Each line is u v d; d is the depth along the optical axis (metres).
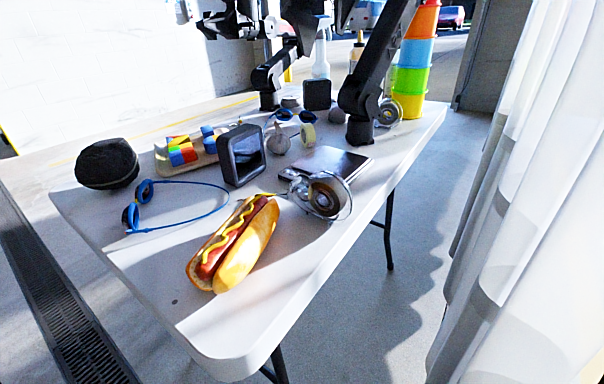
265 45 4.294
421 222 1.458
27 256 1.378
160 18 3.251
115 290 1.169
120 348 0.952
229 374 0.244
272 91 0.862
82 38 2.710
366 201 0.422
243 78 4.576
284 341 0.948
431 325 0.971
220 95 4.290
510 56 2.648
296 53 0.953
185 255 0.340
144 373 0.878
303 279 0.300
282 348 0.928
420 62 0.667
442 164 2.006
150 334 0.992
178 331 0.255
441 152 2.181
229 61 4.245
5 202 1.848
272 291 0.289
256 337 0.246
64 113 2.760
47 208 1.755
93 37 2.780
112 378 0.871
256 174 0.505
